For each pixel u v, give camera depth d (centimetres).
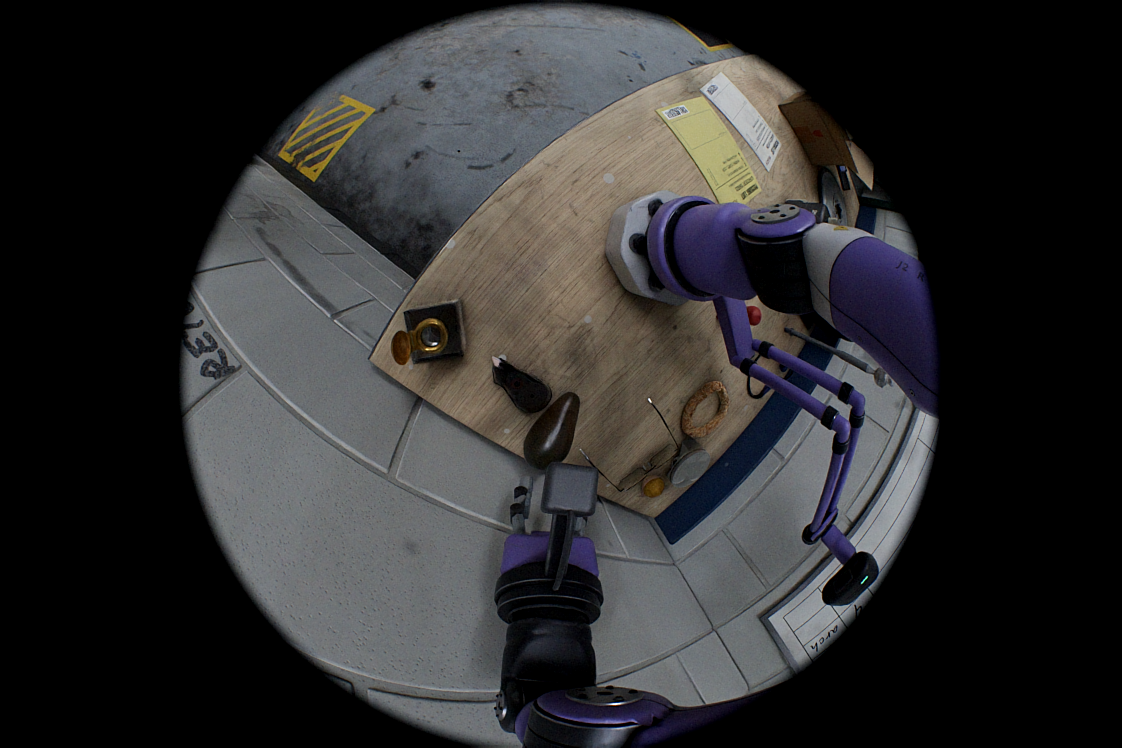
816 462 36.9
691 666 19.0
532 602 11.4
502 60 57.5
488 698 8.3
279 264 24.8
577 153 25.2
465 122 74.1
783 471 42.7
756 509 43.0
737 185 30.1
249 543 5.4
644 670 16.8
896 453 19.3
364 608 9.6
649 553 46.4
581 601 11.4
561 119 82.5
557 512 11.0
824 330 44.5
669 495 56.8
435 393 34.0
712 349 42.1
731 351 33.1
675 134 25.2
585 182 27.2
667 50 58.2
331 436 19.4
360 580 11.3
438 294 29.1
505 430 38.8
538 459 33.7
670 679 15.8
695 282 22.9
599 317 35.1
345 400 24.0
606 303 34.6
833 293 8.8
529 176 25.6
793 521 34.4
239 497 6.8
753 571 34.5
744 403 50.7
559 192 27.2
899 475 16.4
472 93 66.2
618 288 34.1
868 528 18.1
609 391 40.2
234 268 13.9
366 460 21.3
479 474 33.7
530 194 26.7
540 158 24.8
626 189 28.5
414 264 98.1
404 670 7.1
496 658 12.4
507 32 44.6
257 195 23.0
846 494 27.0
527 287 31.4
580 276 32.3
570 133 23.8
